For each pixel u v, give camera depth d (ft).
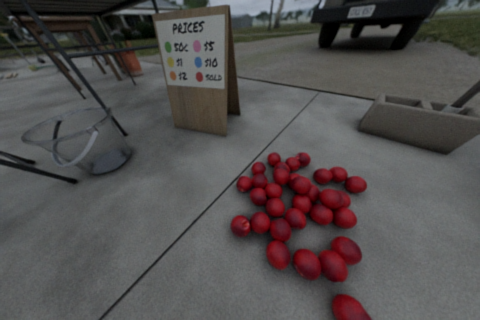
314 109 3.657
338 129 2.927
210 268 1.333
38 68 11.193
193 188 2.021
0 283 1.332
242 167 2.274
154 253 1.448
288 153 2.463
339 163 2.228
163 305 1.168
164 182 2.130
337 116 3.327
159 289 1.243
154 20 2.310
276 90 4.871
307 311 1.103
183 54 2.412
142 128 3.390
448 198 1.715
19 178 2.354
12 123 3.994
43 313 1.170
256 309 1.125
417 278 1.208
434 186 1.845
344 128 2.943
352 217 1.396
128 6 3.521
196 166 2.345
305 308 1.115
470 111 2.120
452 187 1.821
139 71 7.731
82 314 1.154
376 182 1.935
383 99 2.484
